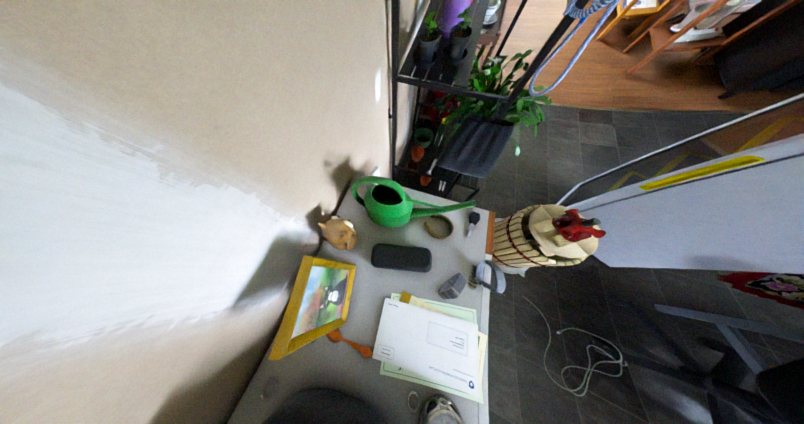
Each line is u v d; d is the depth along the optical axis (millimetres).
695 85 1941
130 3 147
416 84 636
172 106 167
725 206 839
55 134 135
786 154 723
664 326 1165
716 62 1948
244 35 202
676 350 1027
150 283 190
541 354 1077
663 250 1033
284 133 274
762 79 1726
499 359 1059
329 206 484
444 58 650
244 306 302
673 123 1776
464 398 358
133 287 182
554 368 1058
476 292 428
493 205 1451
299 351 381
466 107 786
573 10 415
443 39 719
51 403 178
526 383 1029
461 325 398
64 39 133
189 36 169
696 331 1167
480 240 479
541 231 752
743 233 860
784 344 1173
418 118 1843
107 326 180
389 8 525
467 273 445
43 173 136
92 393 193
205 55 178
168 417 264
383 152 897
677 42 1932
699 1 2404
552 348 1091
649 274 1270
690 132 1731
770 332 967
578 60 2178
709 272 1290
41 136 133
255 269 297
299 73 274
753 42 1833
